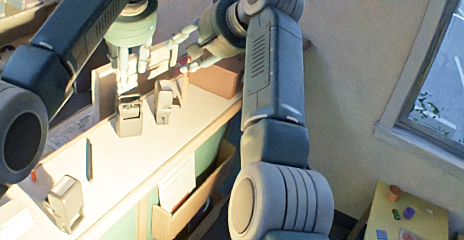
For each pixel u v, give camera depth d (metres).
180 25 2.184
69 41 0.361
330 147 2.066
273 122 0.403
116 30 0.543
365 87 1.817
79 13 0.381
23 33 2.558
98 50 1.908
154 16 0.564
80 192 0.636
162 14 2.210
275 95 0.420
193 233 1.483
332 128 2.009
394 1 1.559
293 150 0.398
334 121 1.985
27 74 0.320
